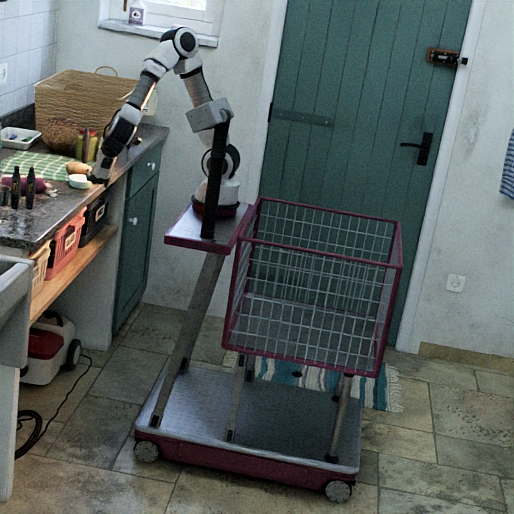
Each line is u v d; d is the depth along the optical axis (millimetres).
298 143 4134
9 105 3681
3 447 2781
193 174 4243
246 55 4032
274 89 4069
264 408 3355
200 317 3469
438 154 4068
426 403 3919
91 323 3879
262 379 3890
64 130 3422
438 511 3163
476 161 4055
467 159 4057
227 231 2994
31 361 3464
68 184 3097
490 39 3878
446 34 3896
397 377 4117
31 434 3224
